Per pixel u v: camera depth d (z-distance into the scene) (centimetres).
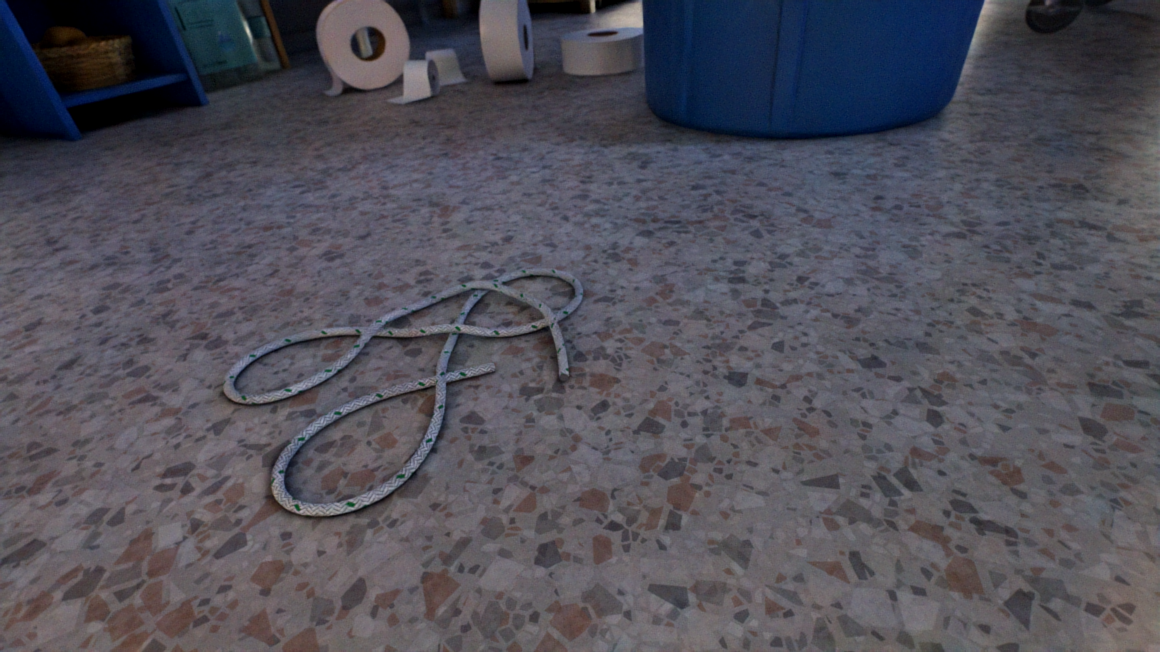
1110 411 40.1
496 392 47.2
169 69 157.3
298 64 211.2
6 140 143.1
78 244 81.7
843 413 42.1
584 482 38.7
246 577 34.7
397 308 59.7
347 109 141.0
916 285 55.4
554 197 81.9
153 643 31.8
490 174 92.4
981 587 30.6
